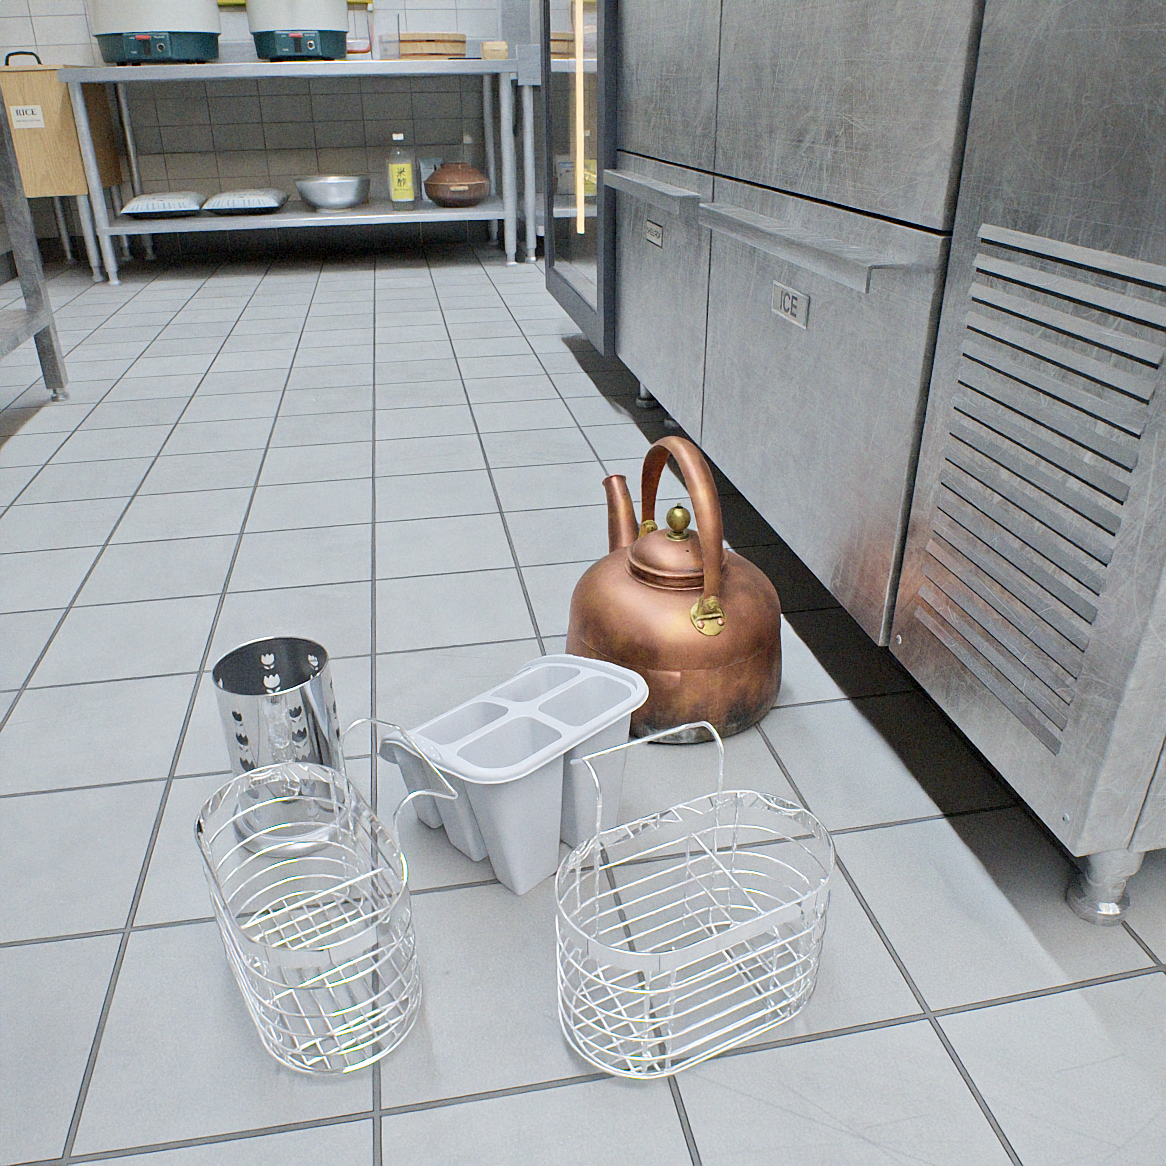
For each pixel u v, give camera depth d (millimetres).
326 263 3755
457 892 818
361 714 1051
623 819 899
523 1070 667
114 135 3749
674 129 1384
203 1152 612
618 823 894
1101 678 616
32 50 3565
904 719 1036
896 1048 679
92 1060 671
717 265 1259
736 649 957
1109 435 588
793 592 1296
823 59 902
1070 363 613
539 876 819
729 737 1010
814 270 891
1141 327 553
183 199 3495
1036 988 722
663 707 968
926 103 739
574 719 859
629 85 1605
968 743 997
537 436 1874
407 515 1535
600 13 1673
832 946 763
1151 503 559
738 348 1211
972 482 741
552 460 1754
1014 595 701
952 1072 661
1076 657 639
